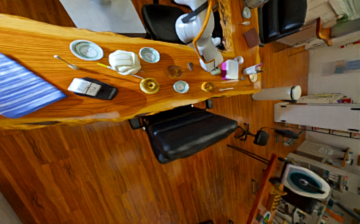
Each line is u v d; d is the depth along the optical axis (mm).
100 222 1105
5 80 302
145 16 754
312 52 3875
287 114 2668
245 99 2196
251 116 2363
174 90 573
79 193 1001
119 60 369
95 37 397
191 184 1670
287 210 2026
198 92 653
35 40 328
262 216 1227
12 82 308
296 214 2171
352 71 3302
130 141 1181
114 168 1126
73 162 961
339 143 3900
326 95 2832
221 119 574
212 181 1907
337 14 1657
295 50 3286
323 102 2394
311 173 1161
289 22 949
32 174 846
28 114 334
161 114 736
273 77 2722
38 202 875
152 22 773
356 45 3138
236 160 2221
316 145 4216
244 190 2483
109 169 1104
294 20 925
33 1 778
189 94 622
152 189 1357
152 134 514
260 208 1246
